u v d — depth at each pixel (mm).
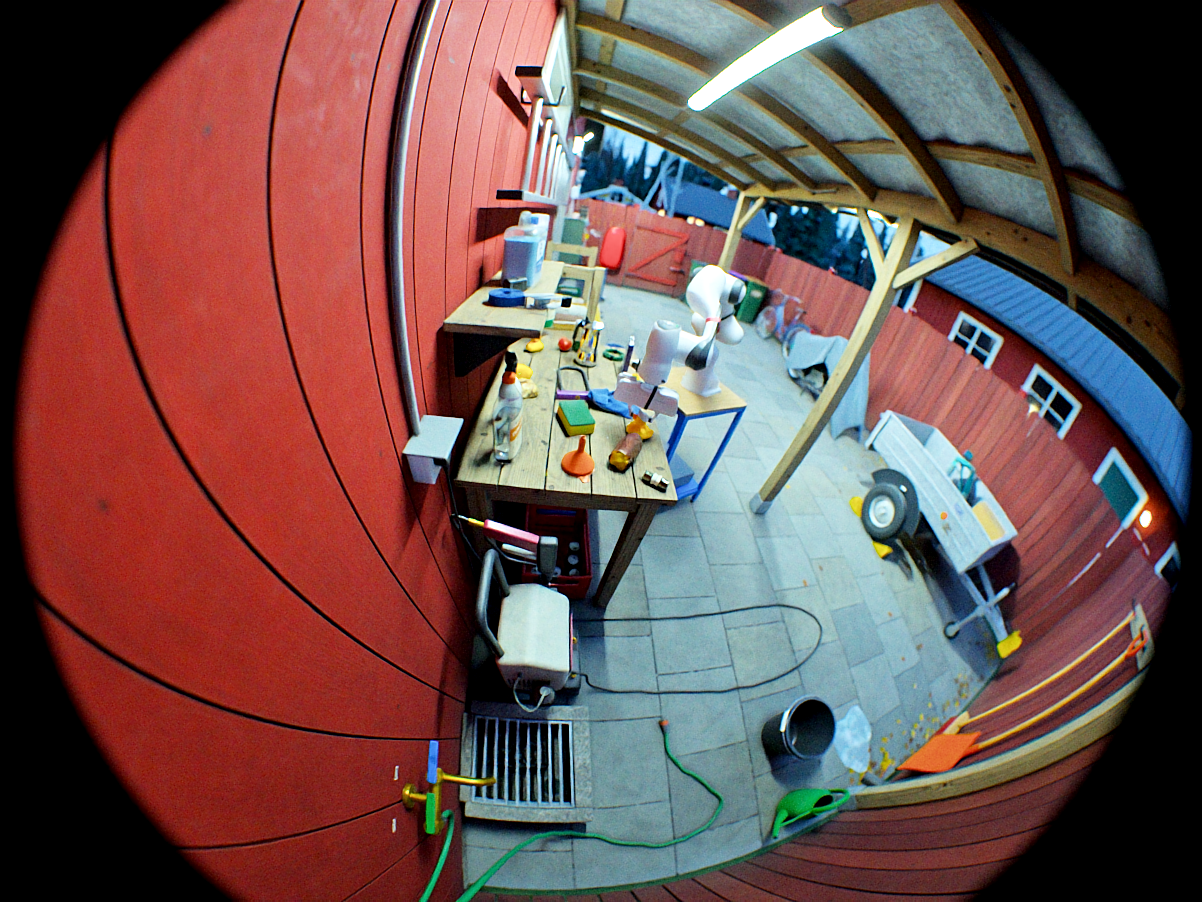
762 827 655
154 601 55
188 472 103
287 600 206
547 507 1605
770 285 6032
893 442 2126
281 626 189
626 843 627
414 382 521
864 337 1257
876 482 2181
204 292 92
